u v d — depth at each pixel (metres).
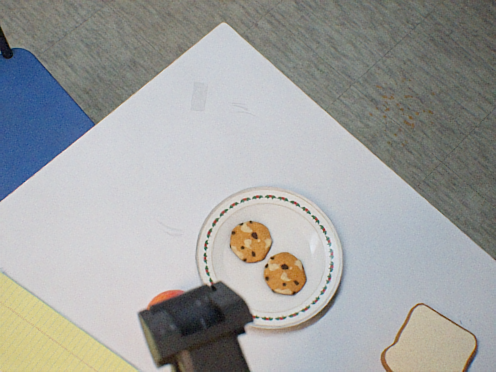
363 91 2.148
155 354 0.721
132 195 1.186
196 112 1.247
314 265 1.165
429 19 2.254
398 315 1.155
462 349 1.132
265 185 1.212
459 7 2.278
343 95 2.138
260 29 2.191
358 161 1.242
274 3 2.227
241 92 1.268
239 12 2.205
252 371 1.106
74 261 1.141
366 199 1.219
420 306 1.150
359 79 2.161
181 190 1.196
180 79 1.266
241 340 1.121
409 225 1.209
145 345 1.106
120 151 1.211
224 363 0.685
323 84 2.145
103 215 1.170
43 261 1.137
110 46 2.128
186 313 0.745
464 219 2.036
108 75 2.095
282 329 1.132
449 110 2.151
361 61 2.183
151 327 0.702
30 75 1.561
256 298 1.139
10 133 1.512
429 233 1.208
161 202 1.186
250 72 1.283
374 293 1.164
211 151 1.225
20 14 2.138
